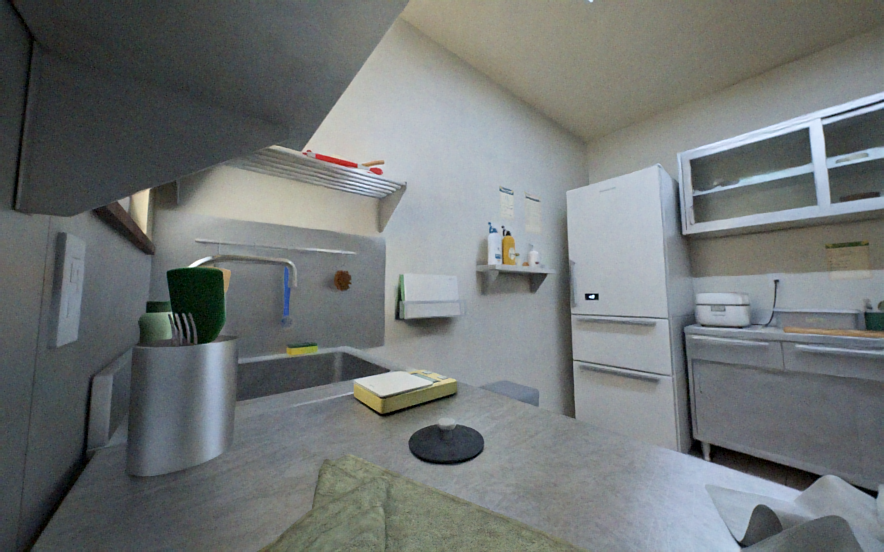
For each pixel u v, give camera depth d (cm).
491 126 196.8
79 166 26.2
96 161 26.8
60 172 25.5
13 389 24.6
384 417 51.9
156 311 52.6
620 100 224.2
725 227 184.1
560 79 201.7
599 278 205.6
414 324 148.3
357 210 133.2
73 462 38.4
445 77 173.1
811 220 164.2
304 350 109.1
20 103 23.3
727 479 33.8
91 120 26.8
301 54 26.0
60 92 25.8
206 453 38.4
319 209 122.7
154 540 26.1
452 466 36.9
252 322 105.2
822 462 146.0
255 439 44.3
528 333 207.4
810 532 22.7
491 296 185.7
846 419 141.3
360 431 46.6
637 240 188.7
